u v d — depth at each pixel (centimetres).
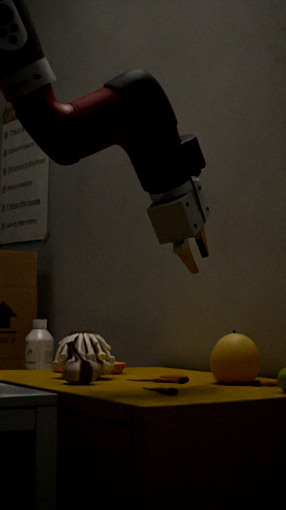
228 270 165.8
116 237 199.3
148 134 126.3
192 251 175.5
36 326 208.0
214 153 171.1
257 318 158.2
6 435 139.1
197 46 177.4
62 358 143.7
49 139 123.6
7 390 114.2
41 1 238.5
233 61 167.5
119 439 111.5
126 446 110.0
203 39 175.8
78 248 213.3
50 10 233.5
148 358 186.3
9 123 250.2
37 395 110.4
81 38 218.1
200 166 131.5
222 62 170.3
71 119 123.3
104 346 147.6
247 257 161.5
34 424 110.1
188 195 131.0
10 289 215.2
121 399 114.5
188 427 110.8
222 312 166.6
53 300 222.6
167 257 182.5
